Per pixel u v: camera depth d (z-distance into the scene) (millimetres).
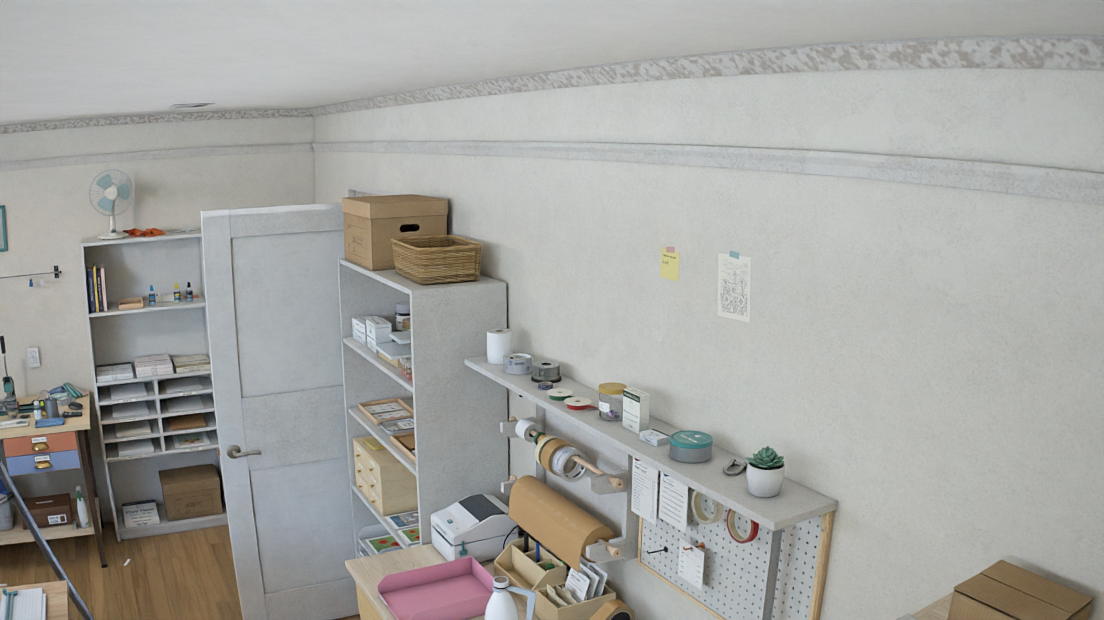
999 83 1320
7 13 959
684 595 2227
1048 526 1297
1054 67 1209
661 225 2229
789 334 1855
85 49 1446
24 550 4427
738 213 1965
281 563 3866
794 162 1774
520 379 2695
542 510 2617
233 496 3694
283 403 3748
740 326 1996
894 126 1542
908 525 1587
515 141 2891
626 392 2231
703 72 1992
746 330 1979
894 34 1389
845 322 1707
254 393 3685
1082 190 1194
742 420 2016
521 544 2809
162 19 1196
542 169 2748
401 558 2878
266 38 1544
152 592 4150
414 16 1349
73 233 4591
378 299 3728
